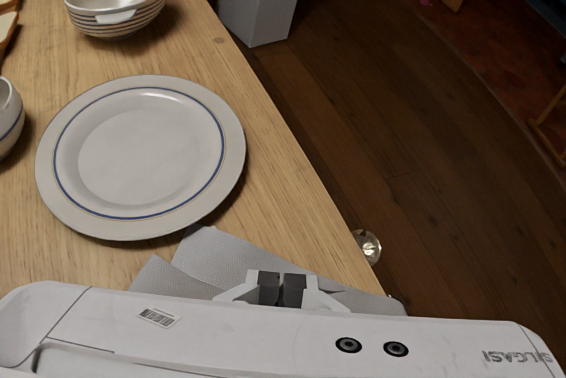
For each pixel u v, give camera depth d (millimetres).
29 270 310
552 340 1277
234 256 345
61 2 487
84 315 127
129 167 369
